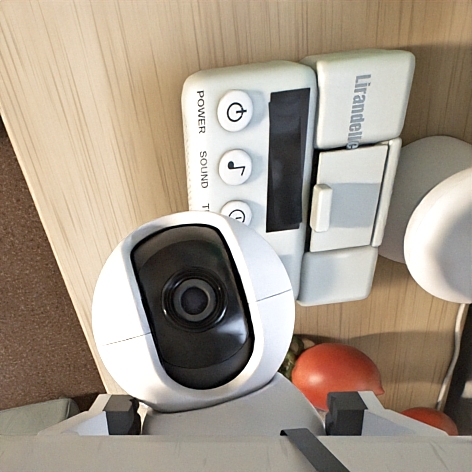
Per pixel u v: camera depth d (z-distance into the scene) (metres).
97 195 0.305
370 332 0.388
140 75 0.265
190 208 0.286
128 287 0.143
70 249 0.327
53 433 0.142
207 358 0.146
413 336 0.393
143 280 0.146
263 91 0.225
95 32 0.251
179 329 0.143
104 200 0.307
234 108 0.225
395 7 0.252
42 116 0.274
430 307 0.376
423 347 0.401
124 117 0.277
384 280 0.357
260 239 0.152
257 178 0.250
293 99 0.226
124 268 0.145
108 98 0.271
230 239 0.146
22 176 0.894
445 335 0.394
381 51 0.237
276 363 0.157
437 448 0.105
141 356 0.145
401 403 0.442
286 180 0.250
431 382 0.428
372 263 0.286
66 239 0.322
